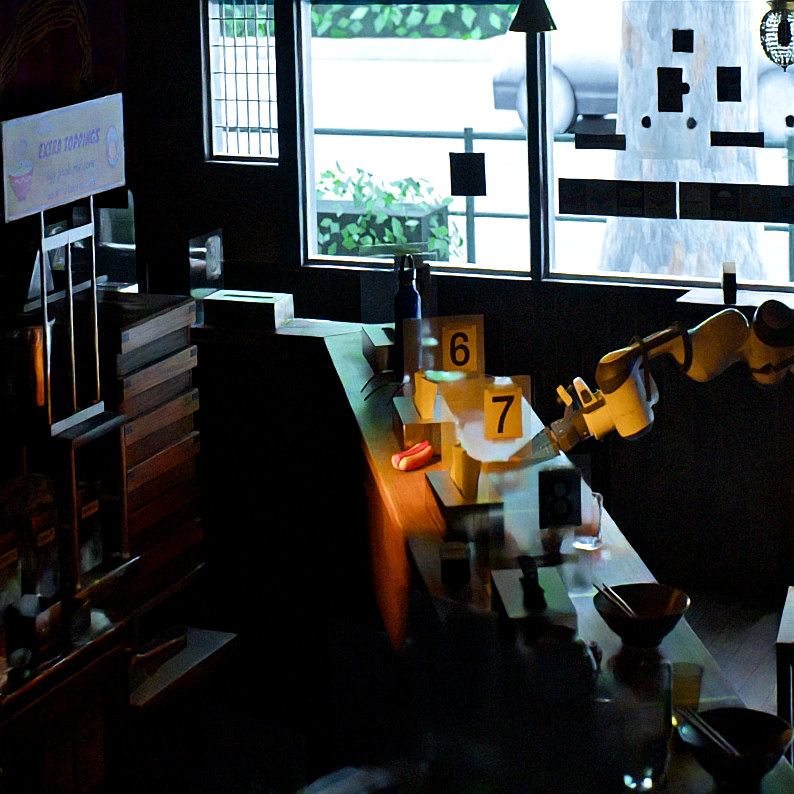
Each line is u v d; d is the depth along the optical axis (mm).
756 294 7740
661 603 4684
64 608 4881
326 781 3323
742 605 7786
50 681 4613
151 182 8865
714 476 7896
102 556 5260
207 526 6744
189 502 5668
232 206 8704
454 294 8298
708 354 5308
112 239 8976
